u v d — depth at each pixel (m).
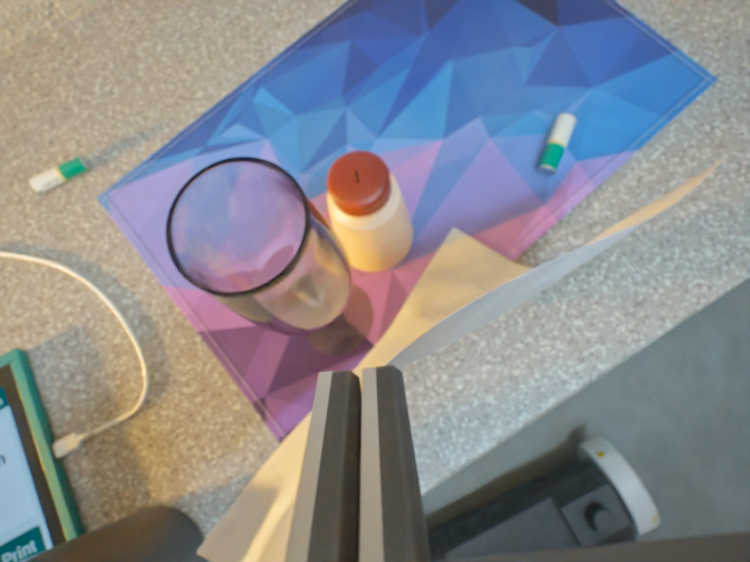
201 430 0.372
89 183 0.433
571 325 0.365
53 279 0.414
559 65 0.414
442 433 0.355
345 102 0.425
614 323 0.362
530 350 0.363
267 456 0.363
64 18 0.498
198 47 0.457
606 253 0.375
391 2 0.445
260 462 0.362
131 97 0.450
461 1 0.438
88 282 0.406
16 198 0.436
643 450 1.154
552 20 0.425
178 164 0.426
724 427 1.150
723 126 0.390
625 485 0.962
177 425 0.375
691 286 0.363
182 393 0.380
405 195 0.399
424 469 0.351
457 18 0.434
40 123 0.453
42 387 0.392
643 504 0.952
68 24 0.478
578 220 0.383
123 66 0.460
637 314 0.362
